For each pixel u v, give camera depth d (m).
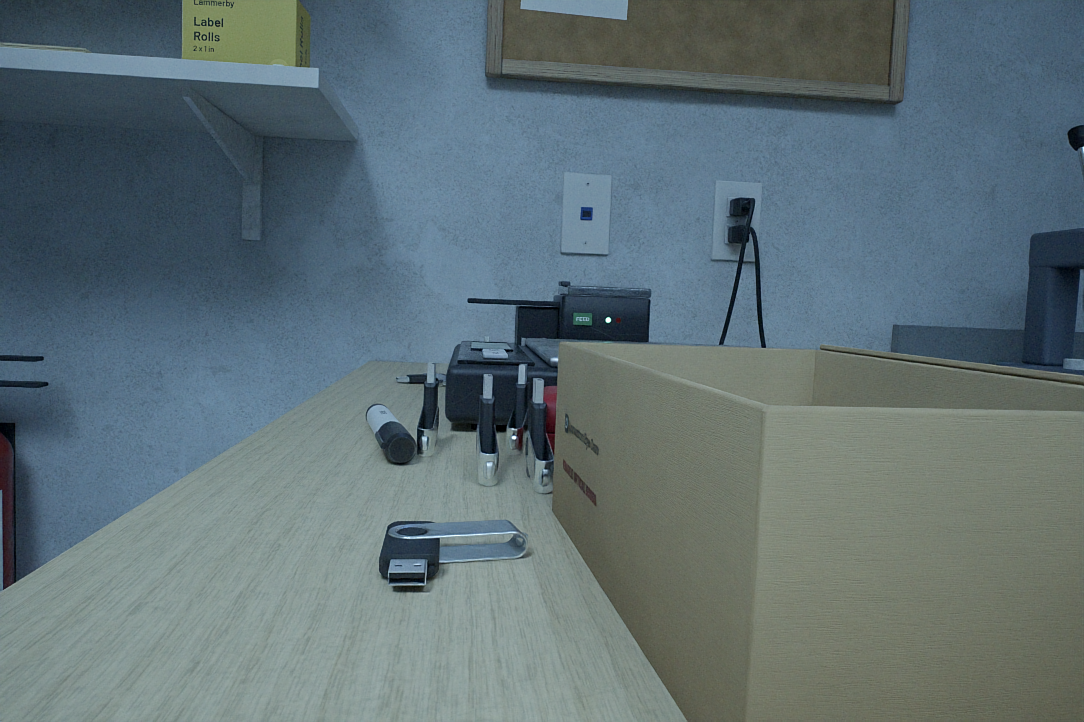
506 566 0.288
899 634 0.158
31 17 1.068
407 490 0.394
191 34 0.920
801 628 0.155
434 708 0.187
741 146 1.170
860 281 1.203
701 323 1.184
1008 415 0.159
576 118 1.145
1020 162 1.213
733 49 1.143
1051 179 1.219
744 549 0.157
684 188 1.167
